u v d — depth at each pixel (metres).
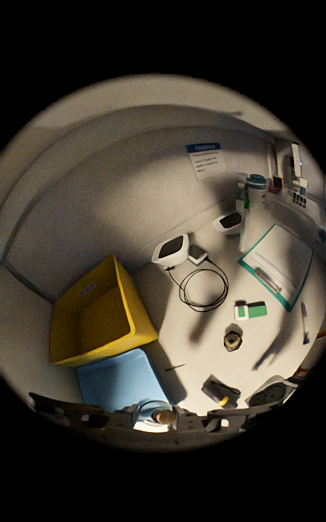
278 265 0.204
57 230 0.257
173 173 0.299
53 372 0.146
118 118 0.104
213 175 0.344
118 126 0.123
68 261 0.328
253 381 0.082
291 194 0.305
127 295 0.251
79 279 0.387
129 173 0.257
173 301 0.305
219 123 0.144
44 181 0.132
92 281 0.376
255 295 0.207
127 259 0.408
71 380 0.178
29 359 0.102
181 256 0.308
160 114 0.118
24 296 0.223
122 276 0.309
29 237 0.211
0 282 0.125
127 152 0.213
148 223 0.379
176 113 0.119
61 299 0.351
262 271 0.220
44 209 0.201
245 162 0.329
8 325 0.098
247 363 0.121
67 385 0.147
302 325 0.077
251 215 0.376
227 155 0.291
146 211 0.351
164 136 0.204
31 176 0.100
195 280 0.318
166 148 0.236
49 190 0.180
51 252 0.280
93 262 0.376
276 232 0.260
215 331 0.207
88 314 0.399
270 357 0.096
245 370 0.113
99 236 0.334
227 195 0.430
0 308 0.092
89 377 0.206
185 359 0.191
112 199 0.286
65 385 0.140
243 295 0.225
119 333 0.296
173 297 0.313
